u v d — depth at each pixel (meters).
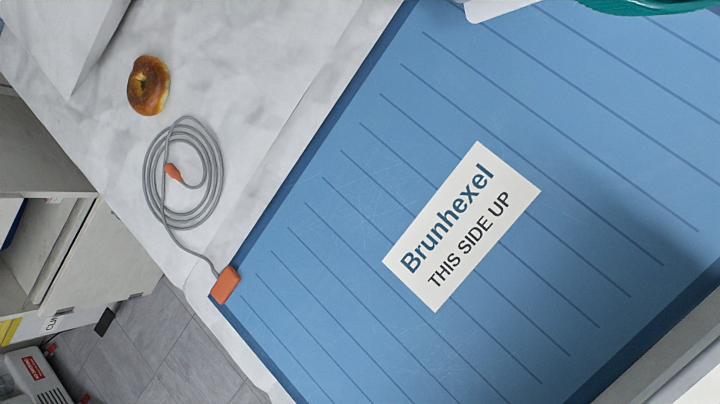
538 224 0.584
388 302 0.673
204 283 0.826
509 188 0.598
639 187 0.537
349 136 0.694
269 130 0.765
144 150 0.882
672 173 0.523
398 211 0.664
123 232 1.367
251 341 0.780
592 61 0.555
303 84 0.738
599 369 0.559
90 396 1.989
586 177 0.560
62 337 2.061
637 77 0.536
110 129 0.921
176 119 0.847
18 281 1.385
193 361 1.734
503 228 0.603
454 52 0.625
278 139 0.764
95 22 0.811
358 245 0.691
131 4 0.889
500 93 0.601
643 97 0.534
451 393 0.636
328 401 0.719
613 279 0.550
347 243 0.699
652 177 0.532
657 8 0.061
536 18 0.580
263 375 0.778
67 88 0.851
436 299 0.643
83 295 1.425
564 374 0.575
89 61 0.849
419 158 0.649
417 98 0.648
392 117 0.664
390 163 0.667
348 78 0.695
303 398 0.738
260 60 0.762
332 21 0.708
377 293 0.680
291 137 0.743
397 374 0.669
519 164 0.593
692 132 0.515
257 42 0.765
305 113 0.731
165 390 1.799
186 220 0.830
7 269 1.399
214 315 0.817
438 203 0.638
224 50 0.795
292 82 0.739
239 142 0.787
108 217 1.284
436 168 0.639
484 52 0.608
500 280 0.606
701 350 0.291
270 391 0.784
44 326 1.627
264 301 0.767
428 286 0.647
